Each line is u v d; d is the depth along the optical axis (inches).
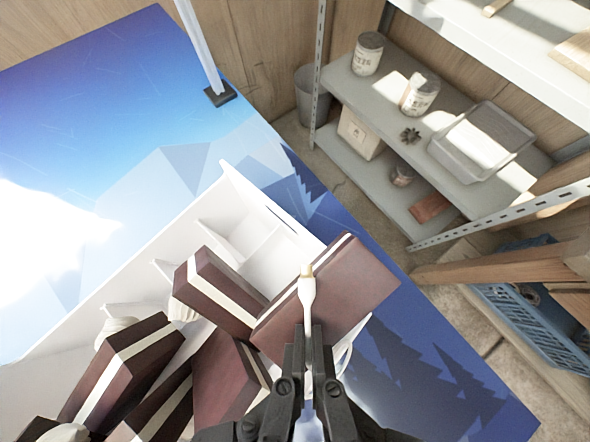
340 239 7.18
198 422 6.11
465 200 27.79
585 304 18.77
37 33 23.43
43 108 19.45
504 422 11.53
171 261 11.85
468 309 42.19
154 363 7.18
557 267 18.91
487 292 36.42
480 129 29.45
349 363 12.56
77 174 17.12
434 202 41.90
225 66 38.78
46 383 8.50
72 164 17.44
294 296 6.41
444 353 12.62
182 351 10.44
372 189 45.41
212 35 33.80
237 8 33.10
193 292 7.19
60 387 8.72
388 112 32.68
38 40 23.83
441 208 41.06
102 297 9.57
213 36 33.99
